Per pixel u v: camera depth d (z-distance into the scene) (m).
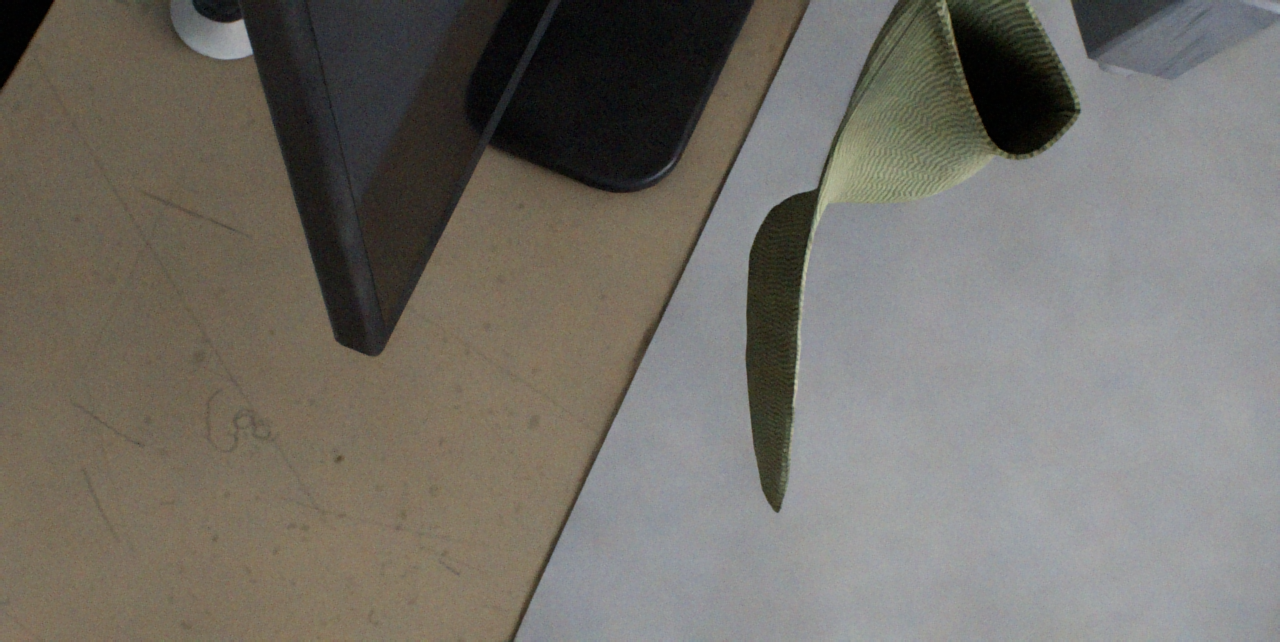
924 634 1.136
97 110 1.216
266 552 1.137
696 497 1.155
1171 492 1.167
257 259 1.191
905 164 0.919
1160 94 1.245
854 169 0.917
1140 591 1.148
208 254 1.191
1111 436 1.176
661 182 1.216
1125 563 1.153
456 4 0.973
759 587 1.141
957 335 1.192
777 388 1.013
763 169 1.220
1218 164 1.232
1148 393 1.185
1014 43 0.799
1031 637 1.138
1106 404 1.182
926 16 0.796
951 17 0.816
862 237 1.208
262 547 1.138
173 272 1.186
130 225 1.194
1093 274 1.207
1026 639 1.137
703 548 1.146
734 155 1.223
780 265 0.984
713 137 1.226
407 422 1.164
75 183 1.201
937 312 1.195
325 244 0.967
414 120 0.976
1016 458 1.170
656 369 1.178
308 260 1.192
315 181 0.918
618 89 1.220
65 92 1.219
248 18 0.825
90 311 1.177
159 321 1.177
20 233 1.190
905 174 0.931
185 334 1.175
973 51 0.836
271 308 1.182
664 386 1.175
